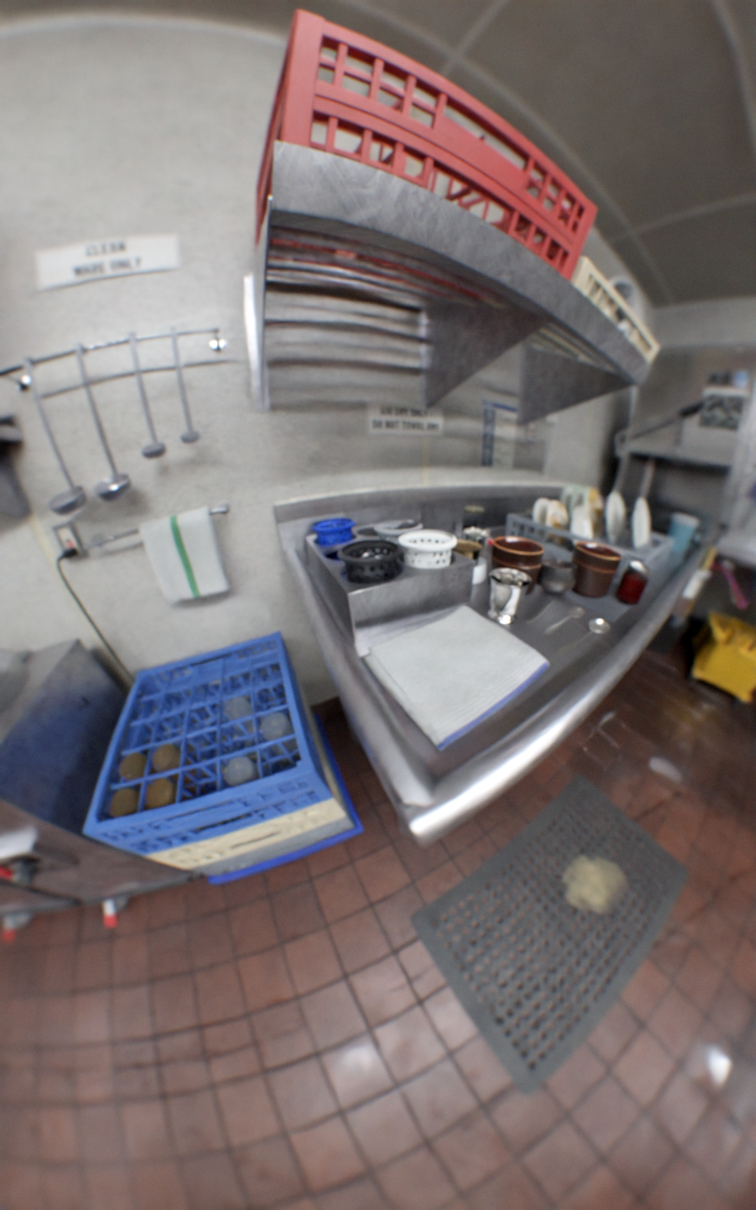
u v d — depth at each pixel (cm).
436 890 59.4
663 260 56.0
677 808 65.0
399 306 55.0
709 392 67.4
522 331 38.8
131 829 28.6
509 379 83.5
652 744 92.6
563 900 50.7
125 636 61.5
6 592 36.5
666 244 46.2
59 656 38.6
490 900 54.4
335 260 28.6
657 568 72.4
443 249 19.4
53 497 37.4
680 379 75.6
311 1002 30.5
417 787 18.3
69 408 31.6
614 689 126.3
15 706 25.0
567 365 68.1
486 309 42.4
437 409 77.7
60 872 24.5
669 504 139.8
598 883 51.8
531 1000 28.3
